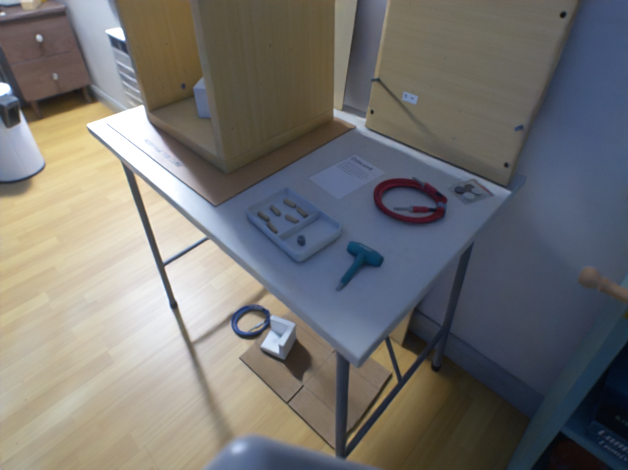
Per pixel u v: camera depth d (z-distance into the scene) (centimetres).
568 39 72.3
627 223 78.2
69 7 260.3
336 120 106.7
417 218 73.5
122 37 195.8
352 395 123.4
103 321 146.9
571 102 76.2
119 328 144.5
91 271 166.3
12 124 204.6
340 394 72.5
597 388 75.6
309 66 92.5
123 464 110.2
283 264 67.2
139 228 187.0
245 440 31.8
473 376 128.2
